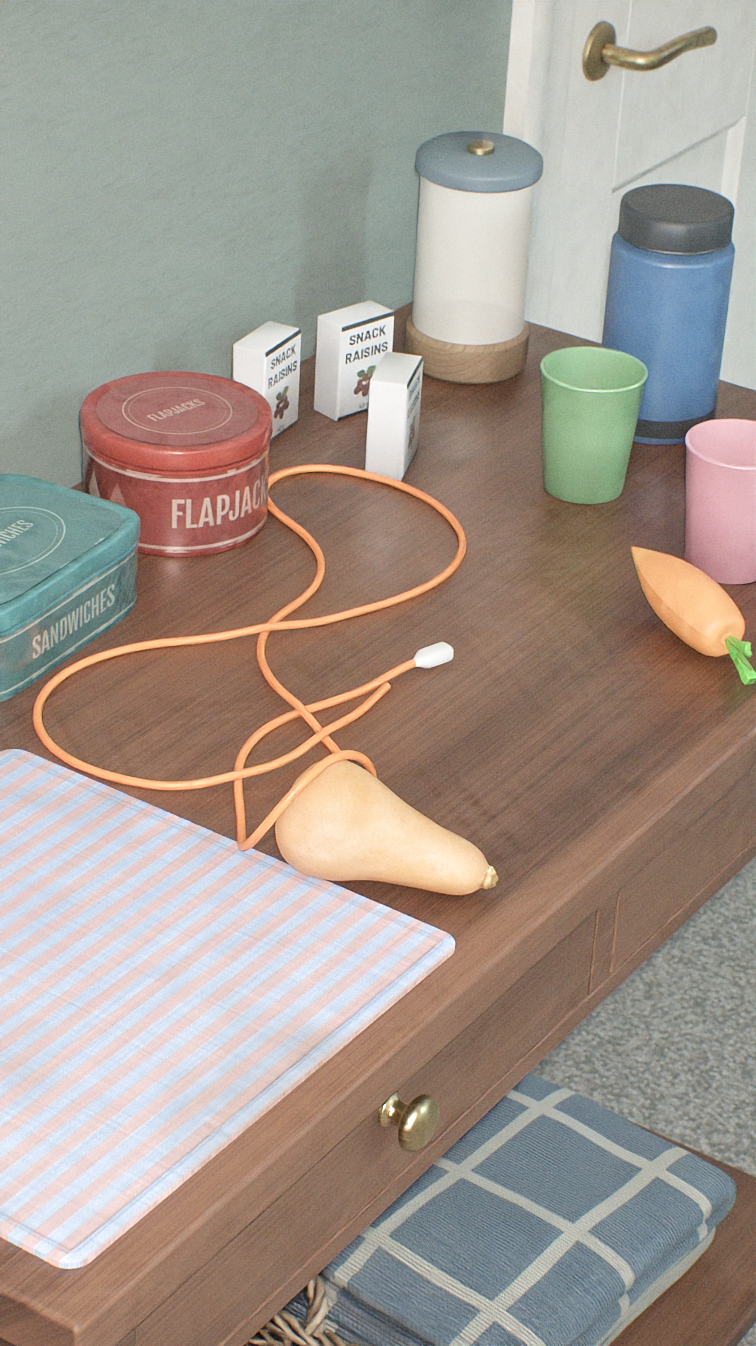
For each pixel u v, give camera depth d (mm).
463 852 1572
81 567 1769
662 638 1850
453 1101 1644
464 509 1993
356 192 2230
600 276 2635
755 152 2832
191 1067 1441
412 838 1565
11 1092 1417
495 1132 2328
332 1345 2015
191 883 1580
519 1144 2314
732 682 1806
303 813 1556
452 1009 1512
